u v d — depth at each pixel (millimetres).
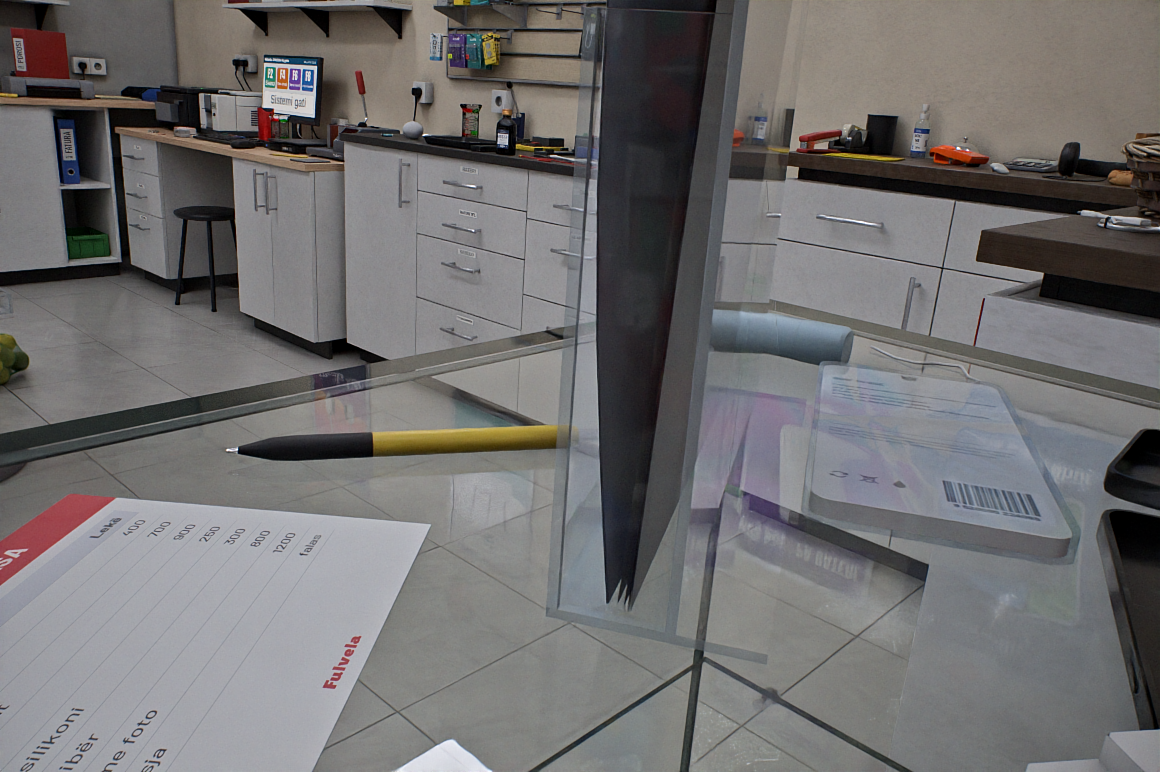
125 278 4848
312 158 3652
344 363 3677
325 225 3538
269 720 201
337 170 3513
